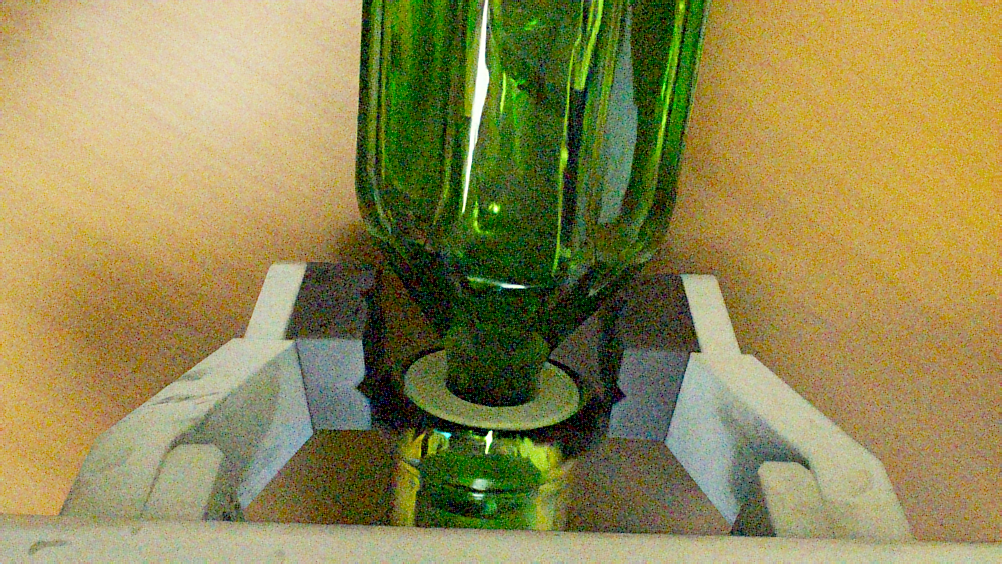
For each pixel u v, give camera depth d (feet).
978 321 0.426
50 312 0.424
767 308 0.423
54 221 0.400
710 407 0.308
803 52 0.363
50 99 0.372
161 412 0.273
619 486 0.477
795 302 0.421
